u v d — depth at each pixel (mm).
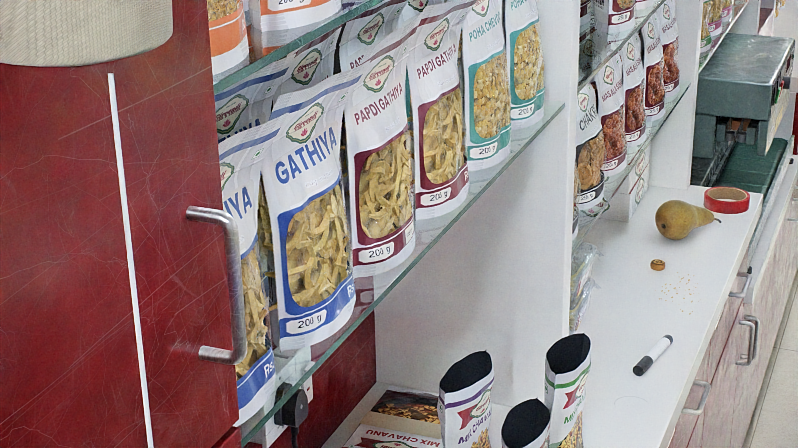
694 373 2033
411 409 1855
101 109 686
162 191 753
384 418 1832
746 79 2832
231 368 862
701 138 2903
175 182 765
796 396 3565
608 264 2349
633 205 2552
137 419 761
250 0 976
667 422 1849
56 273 668
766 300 3241
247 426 1562
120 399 741
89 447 718
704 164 3148
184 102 762
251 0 974
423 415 1840
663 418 1858
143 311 751
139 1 526
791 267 3879
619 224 2519
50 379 675
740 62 2957
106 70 685
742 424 3084
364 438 1787
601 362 2014
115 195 709
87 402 710
